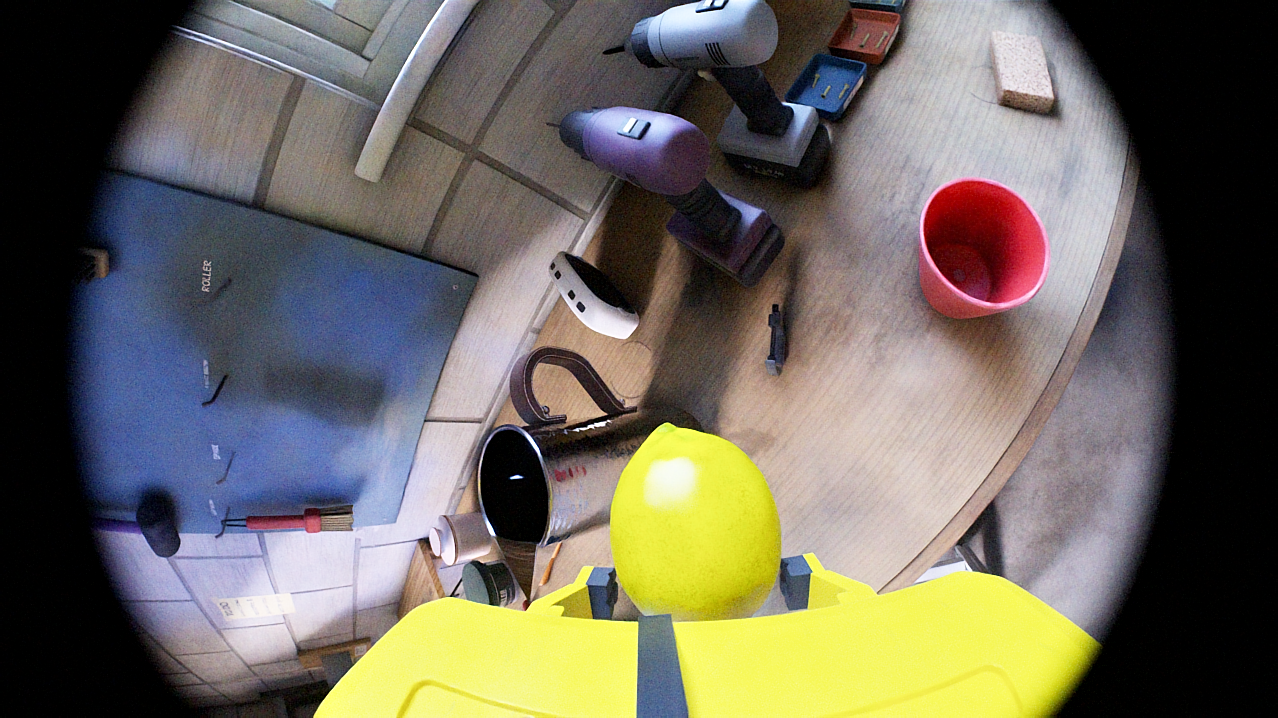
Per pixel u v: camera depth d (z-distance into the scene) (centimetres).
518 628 8.2
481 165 37.7
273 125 19.4
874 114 27.8
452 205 38.5
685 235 35.3
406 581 79.9
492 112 34.3
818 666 5.4
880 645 5.3
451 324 47.1
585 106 40.5
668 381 42.3
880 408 26.6
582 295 39.5
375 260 34.6
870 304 28.2
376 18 24.0
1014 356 18.6
